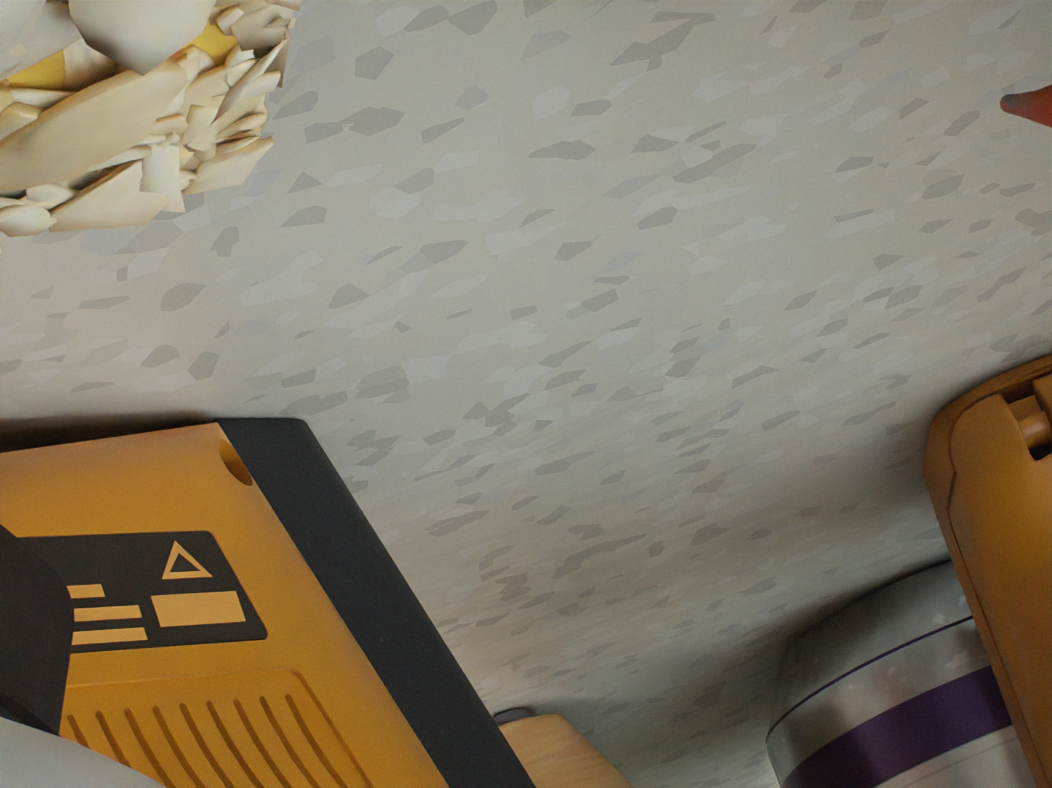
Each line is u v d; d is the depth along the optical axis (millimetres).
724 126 284
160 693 276
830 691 459
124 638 275
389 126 259
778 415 369
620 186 289
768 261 321
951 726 448
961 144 309
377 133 260
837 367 361
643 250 305
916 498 425
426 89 255
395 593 310
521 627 415
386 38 245
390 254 284
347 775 286
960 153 312
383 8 240
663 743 509
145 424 301
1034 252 348
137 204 215
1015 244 343
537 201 285
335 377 307
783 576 438
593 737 488
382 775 288
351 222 275
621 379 338
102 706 271
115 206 214
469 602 395
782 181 302
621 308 318
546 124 270
